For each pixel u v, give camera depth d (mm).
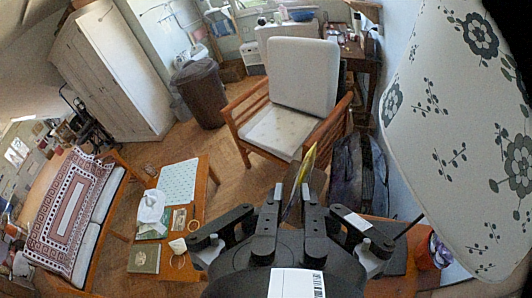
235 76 2559
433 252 221
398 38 471
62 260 1129
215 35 2475
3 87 1043
